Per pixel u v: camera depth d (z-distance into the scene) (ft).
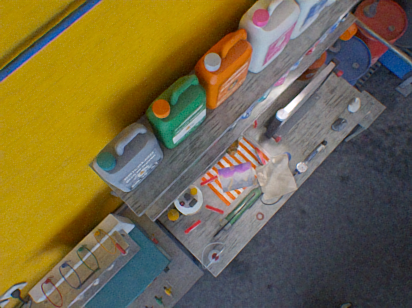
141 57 3.129
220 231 6.081
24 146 2.755
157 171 3.967
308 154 6.874
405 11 8.672
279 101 7.146
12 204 3.300
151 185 3.927
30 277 5.488
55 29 2.008
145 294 6.312
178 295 6.235
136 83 3.423
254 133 6.973
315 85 6.007
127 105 3.629
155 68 3.498
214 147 5.265
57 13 2.029
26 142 2.736
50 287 4.609
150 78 3.577
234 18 4.111
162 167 3.979
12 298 5.578
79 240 6.110
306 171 6.789
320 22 4.457
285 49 4.359
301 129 7.000
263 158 6.635
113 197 5.760
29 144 2.788
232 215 6.400
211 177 6.733
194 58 4.074
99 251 4.640
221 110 4.154
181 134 3.753
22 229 3.900
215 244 6.440
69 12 2.094
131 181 3.565
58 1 1.971
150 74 3.511
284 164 6.746
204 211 6.587
